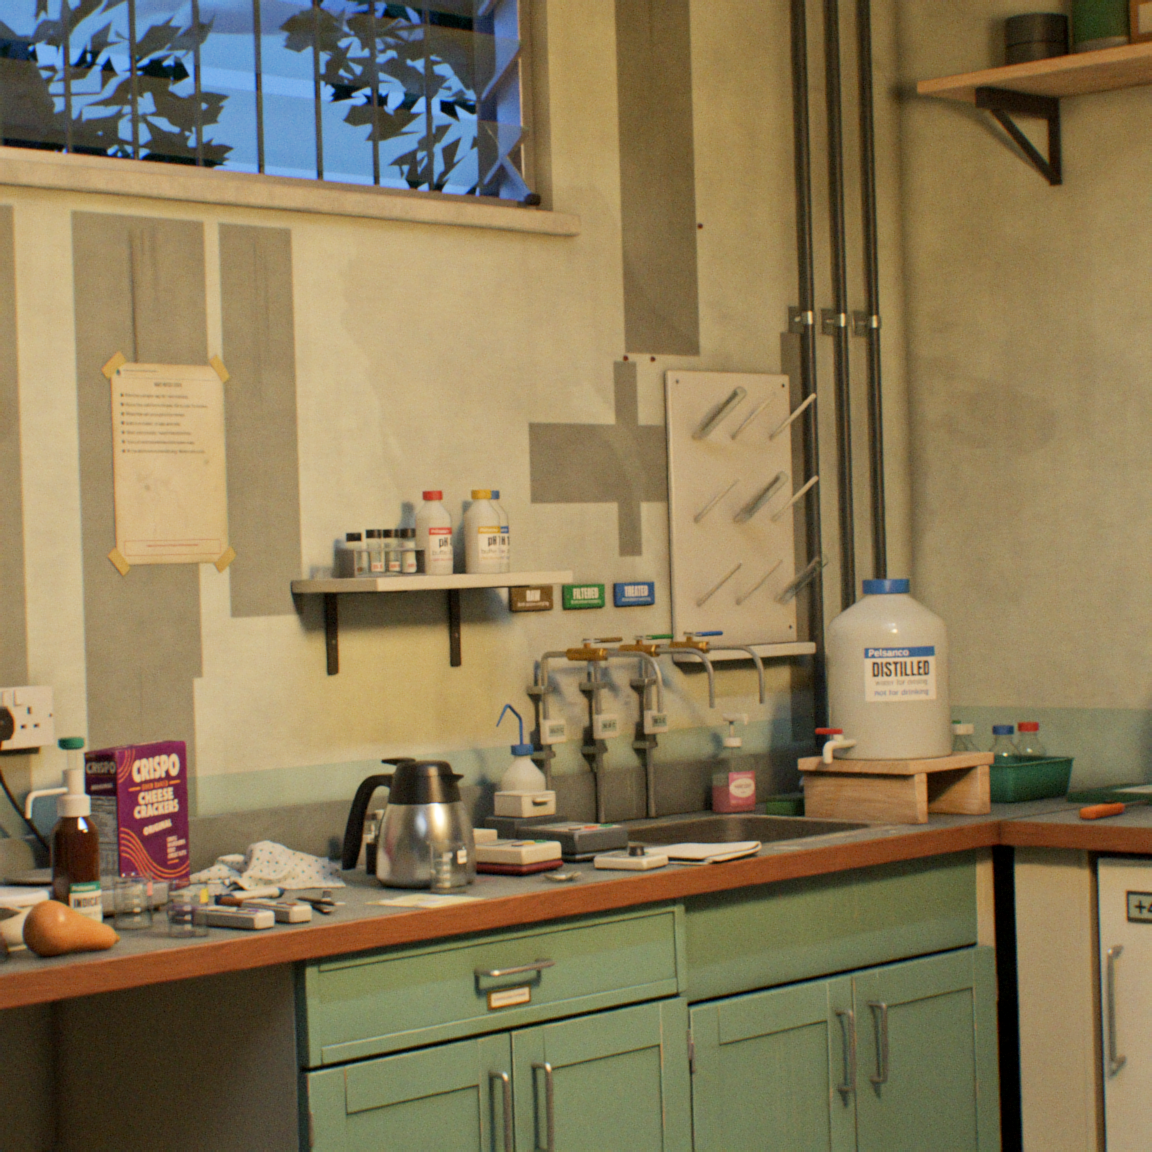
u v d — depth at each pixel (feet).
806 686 17.379
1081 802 16.308
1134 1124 14.967
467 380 15.284
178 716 13.795
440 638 15.102
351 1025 12.005
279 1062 11.922
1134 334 17.019
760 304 17.117
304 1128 11.838
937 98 17.971
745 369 17.003
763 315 17.136
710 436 16.675
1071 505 17.360
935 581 18.082
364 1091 12.035
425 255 15.070
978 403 17.816
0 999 10.610
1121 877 14.982
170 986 12.417
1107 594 17.199
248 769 14.114
